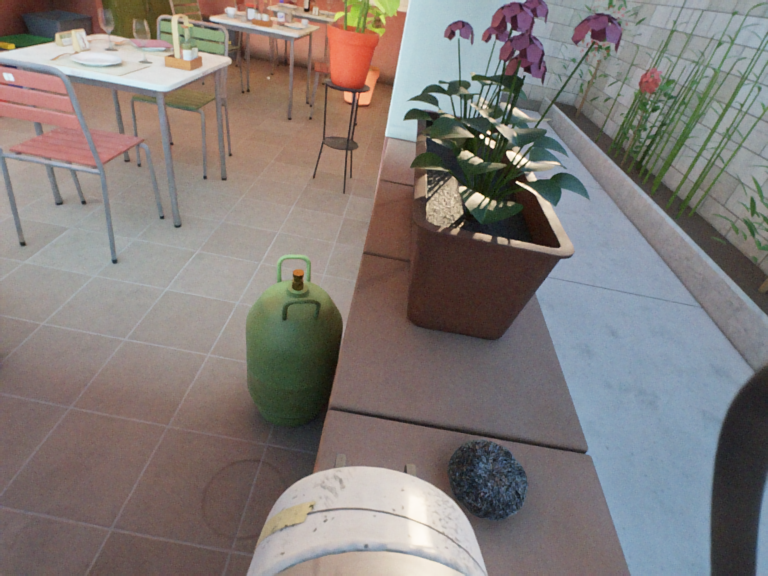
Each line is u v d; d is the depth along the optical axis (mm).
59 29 3707
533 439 452
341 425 425
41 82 1475
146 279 1915
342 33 2362
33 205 2224
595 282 2582
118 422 1352
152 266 1994
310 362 1228
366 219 2717
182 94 2692
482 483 368
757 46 3036
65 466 1214
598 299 2433
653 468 1561
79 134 1966
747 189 2927
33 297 1710
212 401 1475
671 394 1900
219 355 1642
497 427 456
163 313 1767
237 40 5623
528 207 590
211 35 2679
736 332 2289
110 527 1113
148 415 1390
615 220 3437
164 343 1641
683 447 1665
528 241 539
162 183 2645
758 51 3020
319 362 1252
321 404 1410
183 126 3465
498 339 572
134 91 1885
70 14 4043
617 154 4262
